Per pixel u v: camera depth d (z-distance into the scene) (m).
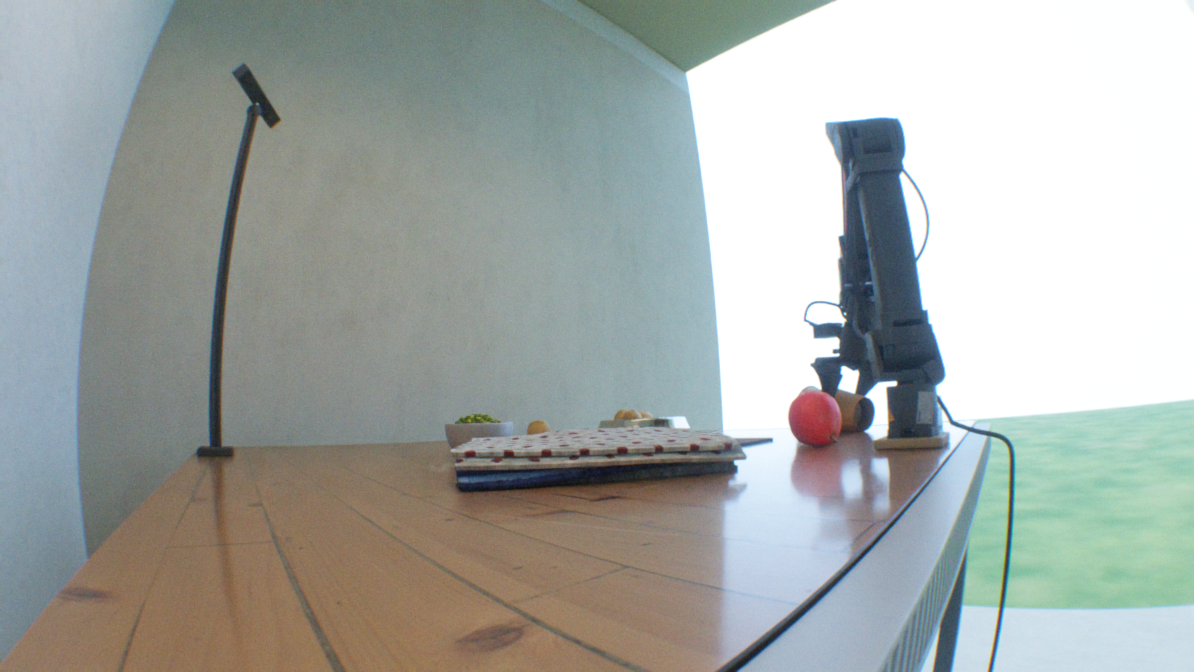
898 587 0.124
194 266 0.870
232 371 0.923
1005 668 0.884
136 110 0.743
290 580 0.143
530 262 1.556
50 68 0.314
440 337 1.312
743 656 0.099
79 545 0.593
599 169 1.837
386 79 1.232
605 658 0.101
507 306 1.479
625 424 0.902
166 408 0.807
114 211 0.728
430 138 1.331
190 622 0.096
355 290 1.152
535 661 0.101
